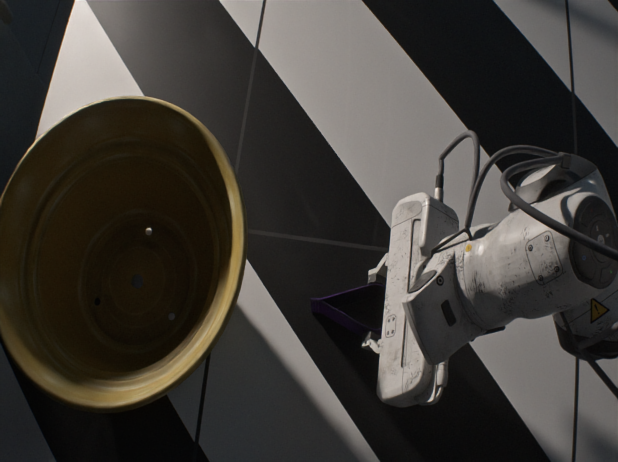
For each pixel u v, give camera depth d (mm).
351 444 771
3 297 715
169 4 970
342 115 902
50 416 789
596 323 605
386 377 699
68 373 719
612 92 903
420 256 705
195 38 949
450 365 795
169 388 666
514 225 572
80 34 962
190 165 793
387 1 958
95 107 771
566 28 938
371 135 891
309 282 833
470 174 870
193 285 824
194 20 959
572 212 528
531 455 757
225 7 964
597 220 533
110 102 771
